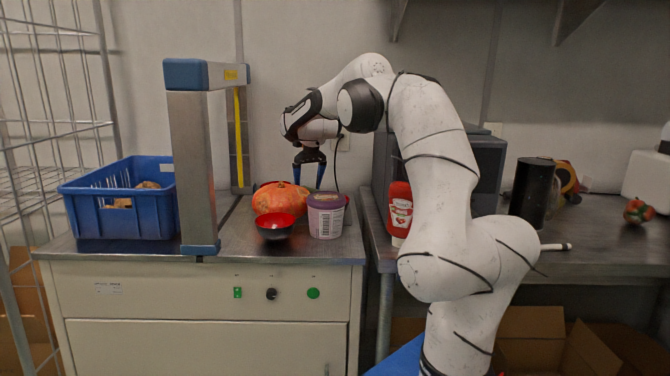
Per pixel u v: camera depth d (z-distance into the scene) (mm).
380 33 1308
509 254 549
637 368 1391
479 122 1404
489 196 997
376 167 1262
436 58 1334
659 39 1319
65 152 1432
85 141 1419
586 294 1635
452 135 578
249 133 1327
